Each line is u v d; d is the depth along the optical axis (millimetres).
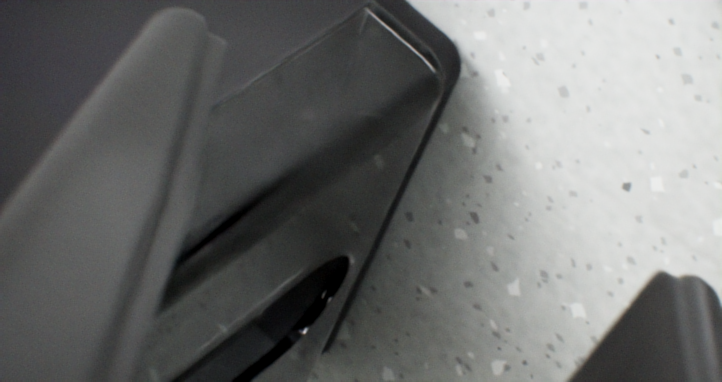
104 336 57
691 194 211
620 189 218
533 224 231
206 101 72
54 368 55
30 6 206
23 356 55
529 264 235
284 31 215
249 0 216
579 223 226
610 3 206
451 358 255
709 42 199
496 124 227
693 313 80
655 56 205
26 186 62
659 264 220
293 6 218
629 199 218
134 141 67
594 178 220
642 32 204
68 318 57
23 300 57
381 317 261
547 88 218
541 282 235
